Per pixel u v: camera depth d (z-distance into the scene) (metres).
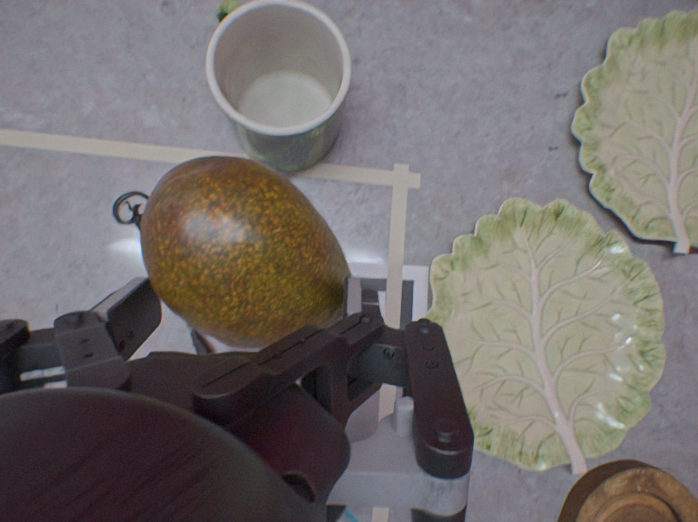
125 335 0.163
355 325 0.142
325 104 0.371
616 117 0.388
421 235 0.374
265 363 0.111
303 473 0.086
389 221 0.372
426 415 0.101
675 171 0.387
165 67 0.369
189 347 0.351
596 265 0.371
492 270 0.367
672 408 0.377
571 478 0.366
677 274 0.388
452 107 0.386
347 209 0.371
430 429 0.096
